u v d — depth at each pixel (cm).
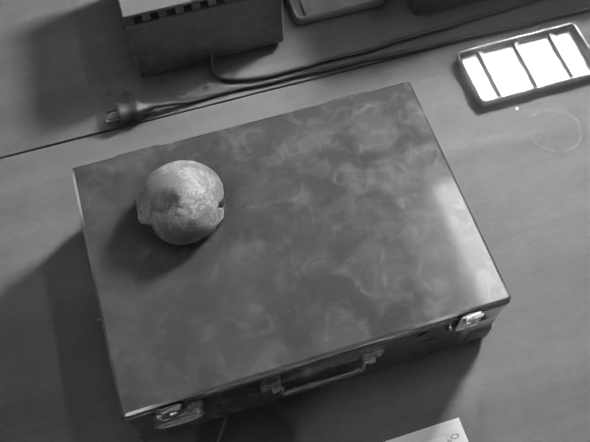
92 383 94.4
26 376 94.8
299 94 114.5
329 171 92.6
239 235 88.6
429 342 91.0
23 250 102.7
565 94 114.3
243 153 93.8
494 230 103.9
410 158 93.4
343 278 86.1
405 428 91.7
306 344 82.5
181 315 84.1
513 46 117.9
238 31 112.7
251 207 90.3
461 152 109.6
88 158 109.4
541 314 98.3
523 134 111.0
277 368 81.4
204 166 88.1
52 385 94.3
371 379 94.5
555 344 96.4
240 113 112.9
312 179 92.0
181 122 112.2
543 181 107.4
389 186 91.6
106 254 87.6
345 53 117.3
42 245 103.1
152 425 85.6
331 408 92.8
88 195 91.1
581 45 117.7
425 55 117.8
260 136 94.9
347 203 90.5
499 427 91.7
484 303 84.6
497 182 107.3
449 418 92.2
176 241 86.2
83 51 118.4
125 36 119.7
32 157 109.5
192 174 85.6
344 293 85.3
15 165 108.9
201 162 93.2
